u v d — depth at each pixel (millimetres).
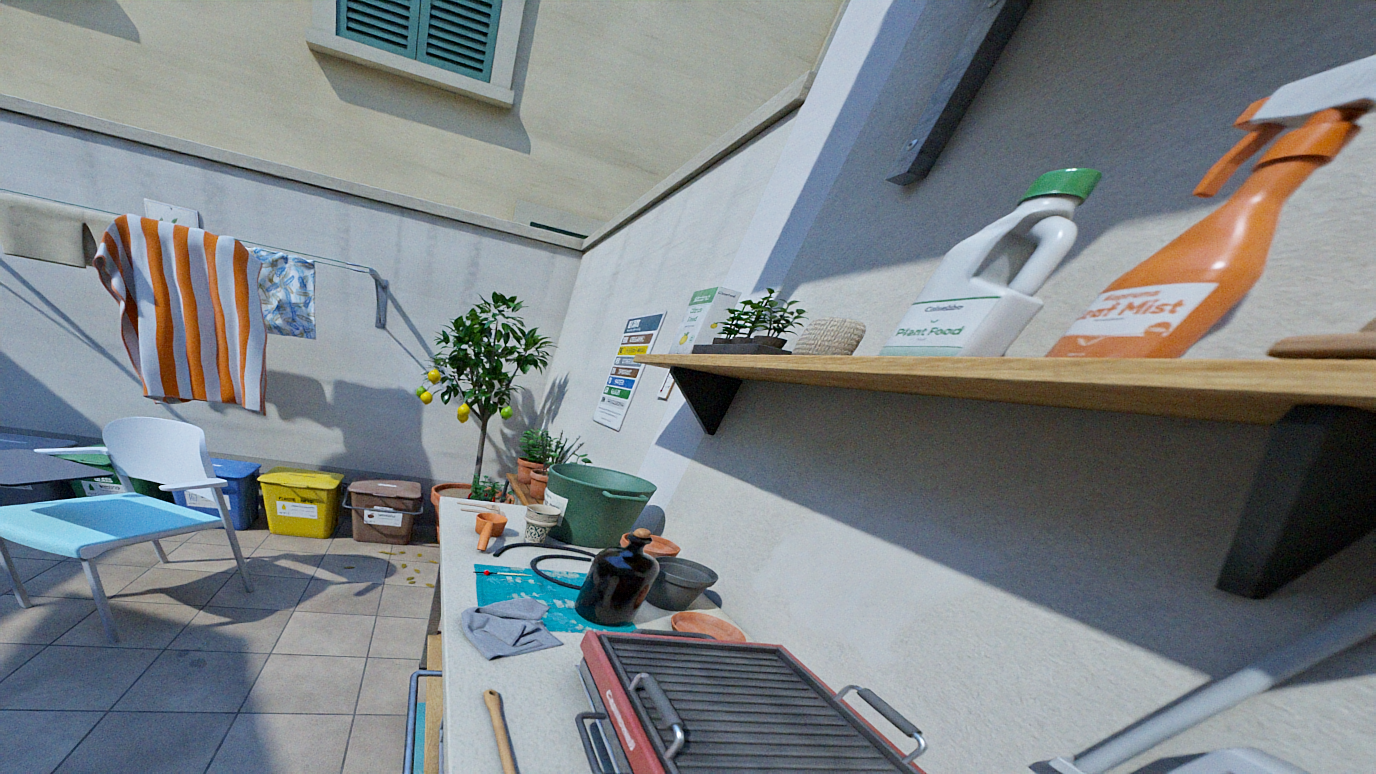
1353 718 317
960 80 598
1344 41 356
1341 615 316
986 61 590
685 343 989
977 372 394
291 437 2701
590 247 2205
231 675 1546
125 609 1776
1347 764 317
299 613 1948
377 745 1380
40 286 2133
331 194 2055
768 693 546
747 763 432
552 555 1031
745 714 507
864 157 767
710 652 613
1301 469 276
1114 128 475
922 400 623
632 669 544
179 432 1702
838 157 820
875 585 651
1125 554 428
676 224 1382
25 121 1812
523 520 1260
